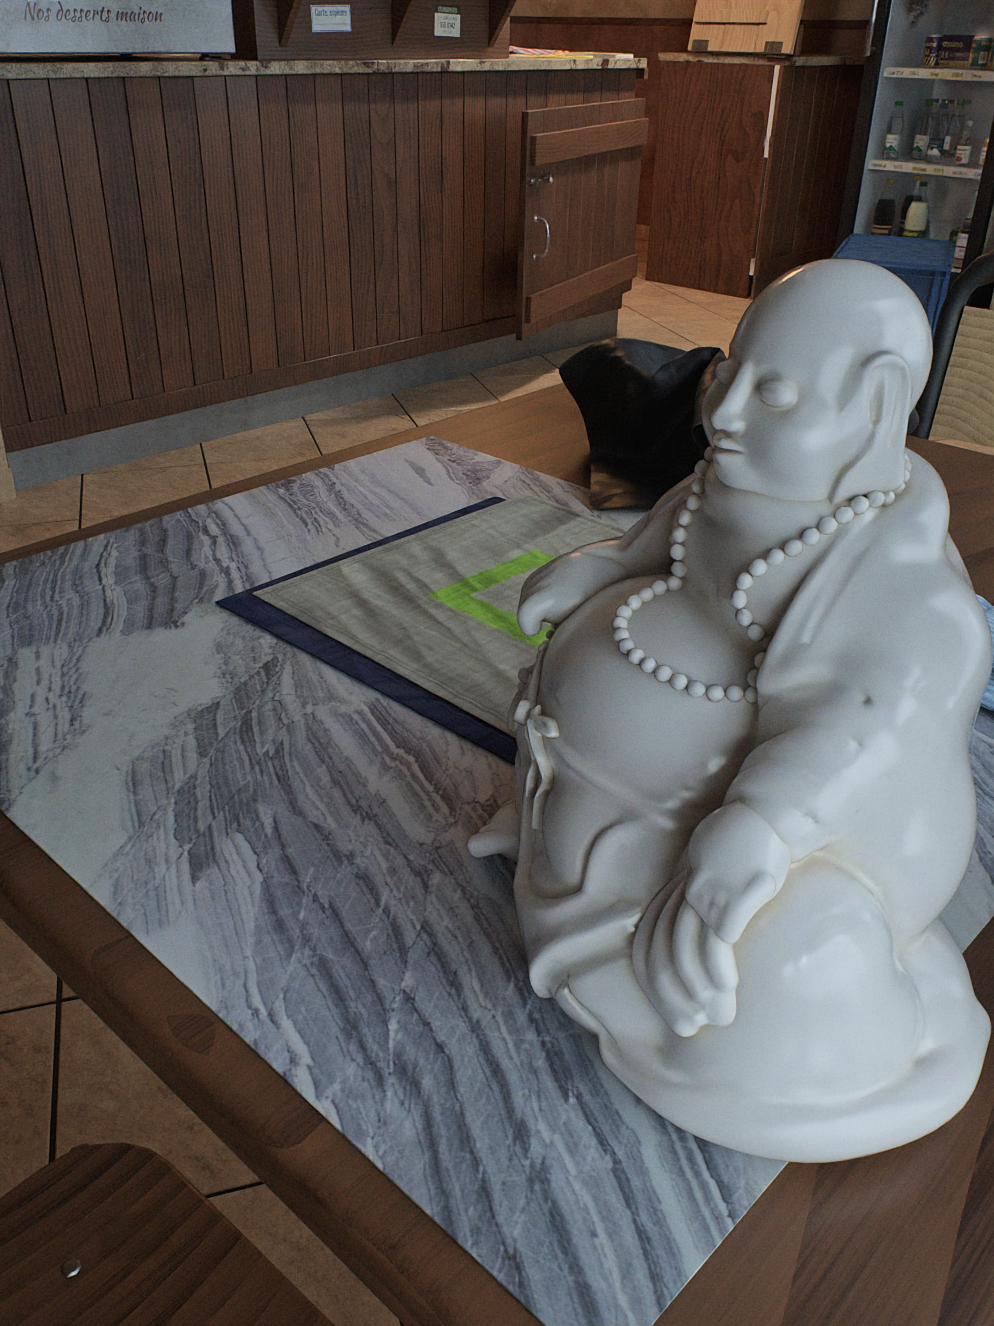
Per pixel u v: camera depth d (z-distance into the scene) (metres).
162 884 0.382
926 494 0.311
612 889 0.316
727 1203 0.281
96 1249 0.572
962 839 0.301
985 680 0.304
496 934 0.364
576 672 0.341
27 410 2.663
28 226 2.517
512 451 0.781
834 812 0.280
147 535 0.640
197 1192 0.602
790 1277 0.266
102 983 0.347
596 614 0.354
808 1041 0.278
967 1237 0.276
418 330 3.471
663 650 0.328
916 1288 0.264
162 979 0.345
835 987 0.275
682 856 0.309
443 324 3.538
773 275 4.849
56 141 2.495
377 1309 1.002
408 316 3.421
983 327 1.069
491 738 0.461
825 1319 0.258
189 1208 0.593
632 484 0.701
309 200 3.022
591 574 0.378
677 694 0.318
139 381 2.847
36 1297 0.550
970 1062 0.301
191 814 0.416
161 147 2.674
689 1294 0.262
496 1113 0.304
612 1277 0.264
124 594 0.574
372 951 0.356
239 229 2.901
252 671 0.508
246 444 3.047
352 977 0.346
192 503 0.687
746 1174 0.289
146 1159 0.618
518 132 3.483
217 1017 0.333
